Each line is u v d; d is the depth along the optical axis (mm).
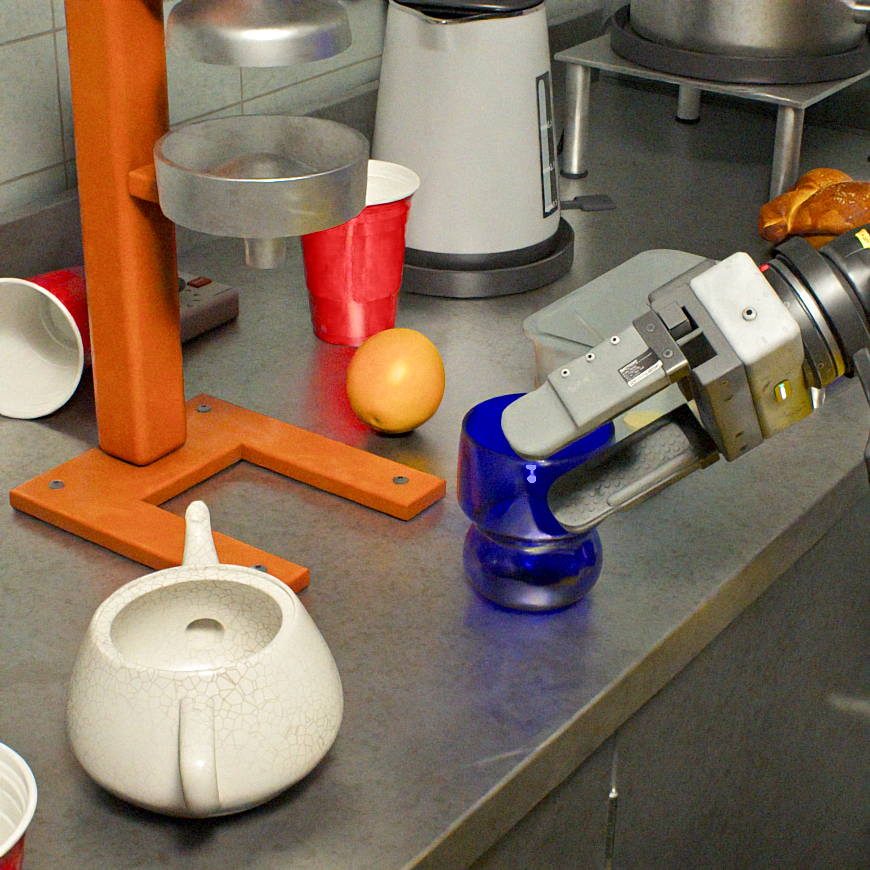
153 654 884
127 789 784
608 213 1541
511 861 895
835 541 1169
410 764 850
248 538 1038
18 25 1259
